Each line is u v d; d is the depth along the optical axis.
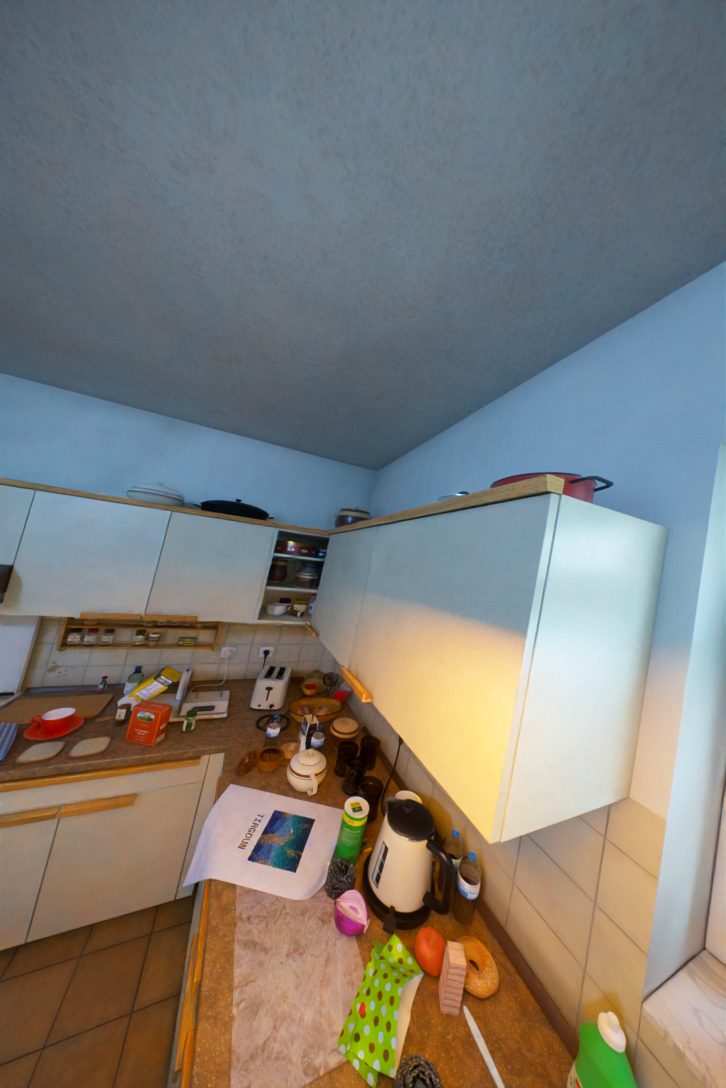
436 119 0.429
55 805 0.978
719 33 0.339
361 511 1.756
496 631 0.454
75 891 1.003
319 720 1.391
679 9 0.328
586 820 0.562
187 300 0.802
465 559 0.553
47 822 0.971
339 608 1.138
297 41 0.378
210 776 1.158
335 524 1.788
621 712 0.500
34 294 0.845
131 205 0.588
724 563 0.530
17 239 0.687
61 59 0.416
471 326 0.775
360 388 1.107
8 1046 0.807
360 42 0.373
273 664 1.693
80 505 1.182
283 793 0.961
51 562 1.152
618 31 0.346
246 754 1.082
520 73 0.382
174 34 0.384
